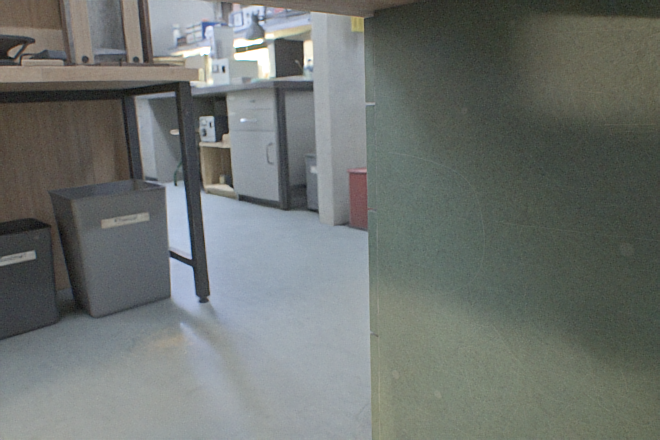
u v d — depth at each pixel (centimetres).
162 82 161.6
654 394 44.4
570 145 46.1
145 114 452.3
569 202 47.1
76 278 171.6
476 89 52.1
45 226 161.1
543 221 49.4
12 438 104.9
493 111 51.2
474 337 58.0
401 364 67.7
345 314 162.9
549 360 51.5
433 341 62.8
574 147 45.8
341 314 163.0
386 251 66.0
